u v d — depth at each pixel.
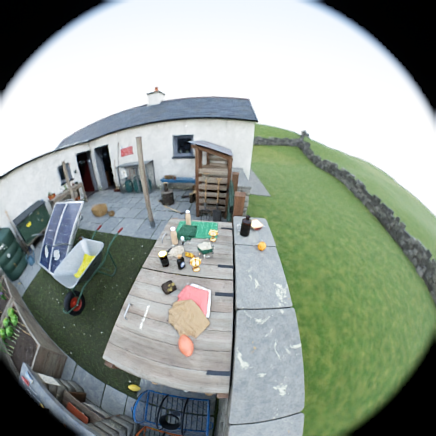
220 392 0.377
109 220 3.089
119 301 1.484
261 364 0.486
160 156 4.201
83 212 3.454
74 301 1.098
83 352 0.736
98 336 0.999
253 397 0.324
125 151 2.005
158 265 1.095
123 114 4.391
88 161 4.329
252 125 3.404
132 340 0.576
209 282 0.992
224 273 1.064
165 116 3.539
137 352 0.521
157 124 3.550
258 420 0.191
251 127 3.444
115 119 4.211
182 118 3.327
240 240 1.352
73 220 1.672
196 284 0.973
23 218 1.331
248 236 1.406
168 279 0.992
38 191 2.014
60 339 0.694
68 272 1.228
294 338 0.585
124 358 0.466
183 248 1.278
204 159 4.189
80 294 1.176
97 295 1.468
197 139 3.822
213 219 3.158
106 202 4.008
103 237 2.535
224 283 0.988
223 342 0.634
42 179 2.083
